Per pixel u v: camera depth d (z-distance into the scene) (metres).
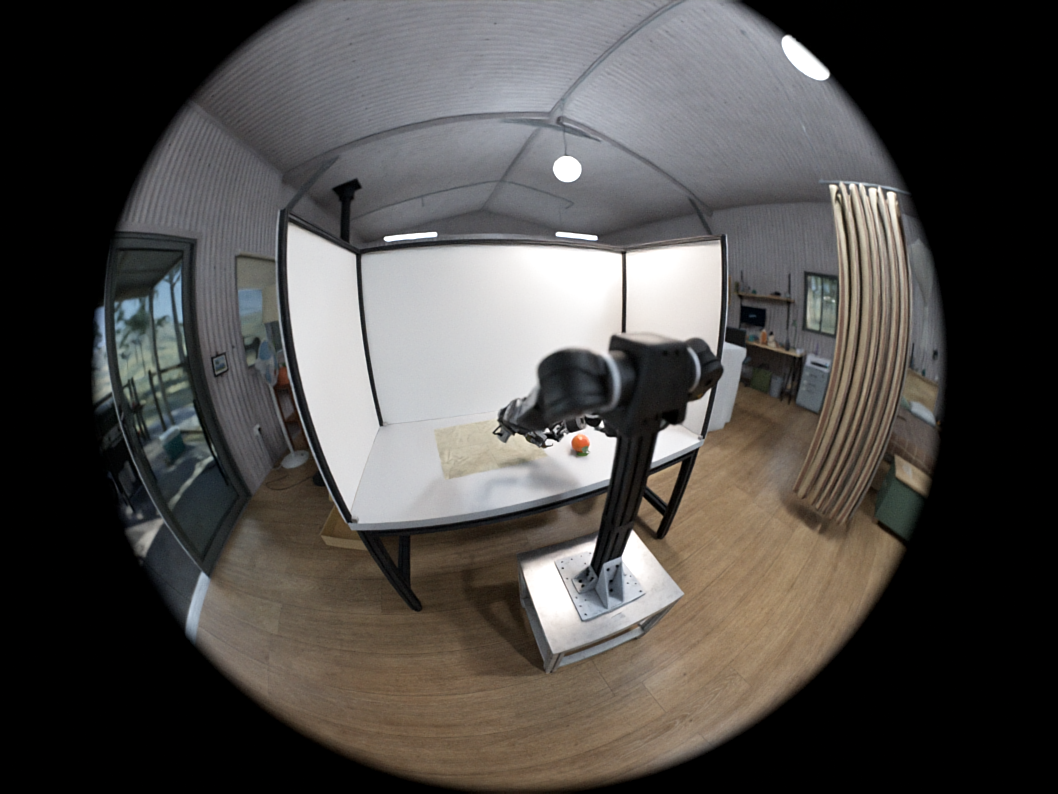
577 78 1.646
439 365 1.273
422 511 0.708
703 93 1.191
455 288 1.201
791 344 2.704
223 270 1.098
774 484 1.287
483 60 1.216
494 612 0.863
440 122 2.093
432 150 2.804
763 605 0.501
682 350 0.389
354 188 2.878
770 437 1.881
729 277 3.701
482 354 1.322
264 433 1.678
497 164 3.965
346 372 0.871
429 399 1.301
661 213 4.670
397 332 1.172
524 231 7.461
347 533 1.224
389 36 0.588
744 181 2.314
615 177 3.839
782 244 2.473
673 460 0.978
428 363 1.254
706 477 1.613
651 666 0.474
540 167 4.081
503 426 0.730
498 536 1.348
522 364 1.398
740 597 0.627
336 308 0.798
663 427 0.568
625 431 0.409
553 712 0.342
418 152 2.739
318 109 1.047
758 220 2.768
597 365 0.392
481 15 0.609
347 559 1.034
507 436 0.819
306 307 0.570
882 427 0.356
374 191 3.404
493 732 0.242
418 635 0.692
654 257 1.177
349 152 1.910
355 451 0.840
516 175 4.552
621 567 0.568
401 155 2.634
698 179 2.901
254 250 1.518
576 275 1.355
